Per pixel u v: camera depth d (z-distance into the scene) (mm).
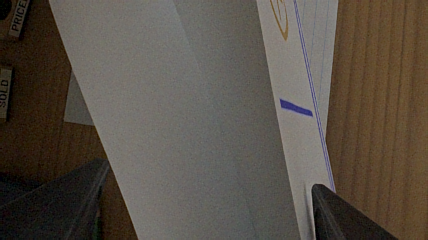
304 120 178
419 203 237
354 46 256
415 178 239
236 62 141
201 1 150
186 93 154
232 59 143
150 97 145
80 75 133
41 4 283
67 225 86
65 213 90
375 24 257
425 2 257
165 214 131
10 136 268
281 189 126
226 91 149
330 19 260
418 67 250
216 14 146
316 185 141
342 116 249
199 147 150
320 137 226
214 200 146
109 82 138
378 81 251
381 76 251
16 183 240
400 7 258
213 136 155
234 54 141
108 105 134
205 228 139
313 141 194
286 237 126
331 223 120
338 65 255
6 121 270
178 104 150
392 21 257
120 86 140
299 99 179
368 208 239
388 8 258
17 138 267
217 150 154
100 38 142
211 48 151
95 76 136
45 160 262
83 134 263
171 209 133
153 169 135
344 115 249
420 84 248
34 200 91
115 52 143
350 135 247
